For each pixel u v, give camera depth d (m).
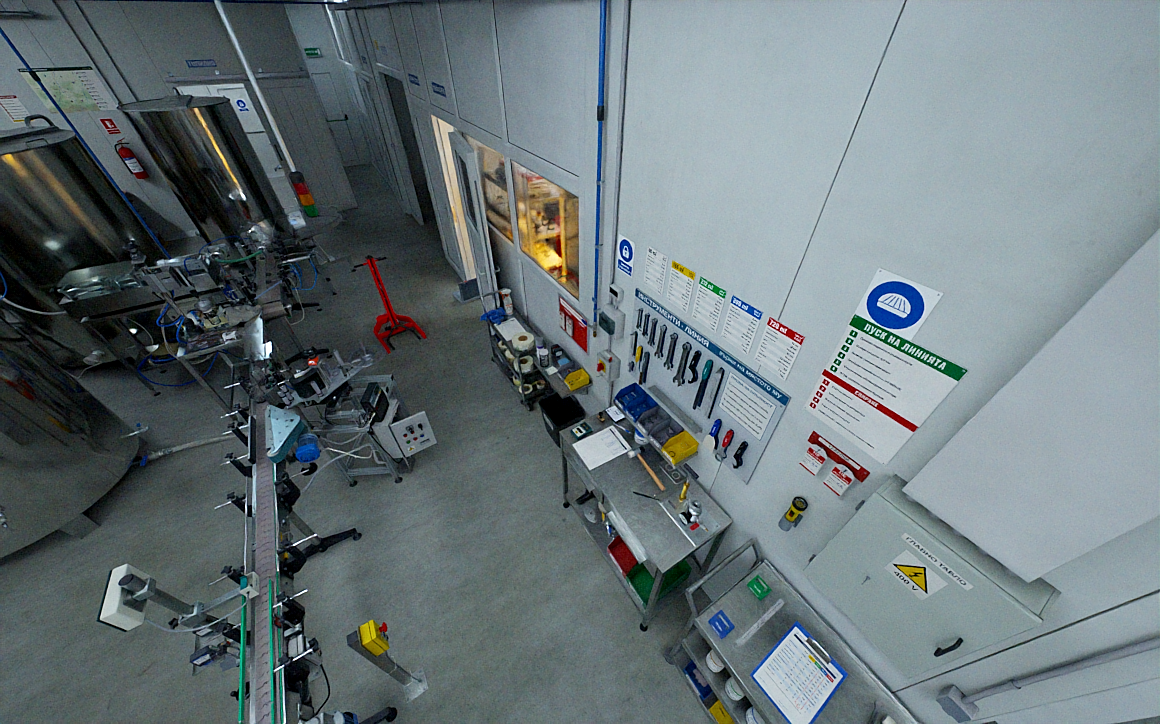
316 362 2.655
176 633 2.415
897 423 1.176
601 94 1.723
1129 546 0.853
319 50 8.552
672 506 2.089
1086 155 0.724
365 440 3.525
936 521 1.119
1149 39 0.633
